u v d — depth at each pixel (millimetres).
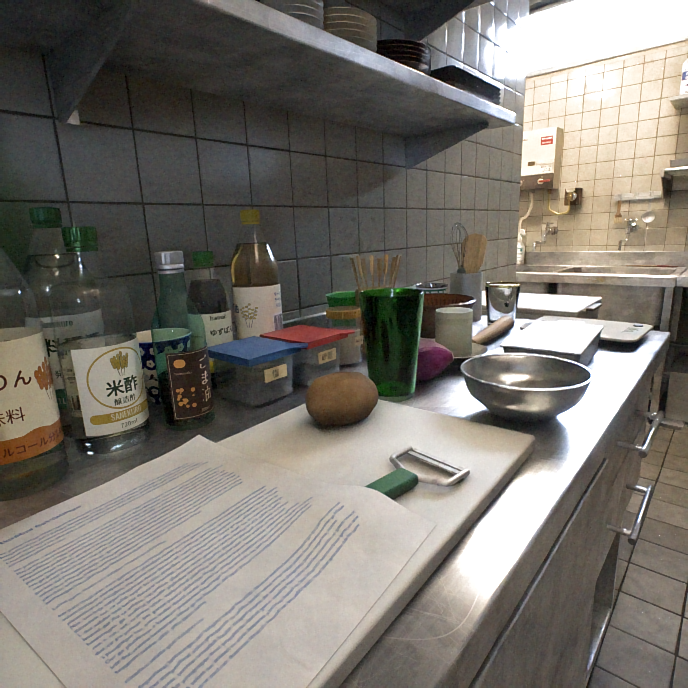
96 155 630
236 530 342
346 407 495
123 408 497
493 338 939
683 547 1556
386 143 1117
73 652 245
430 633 270
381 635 270
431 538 325
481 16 1394
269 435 502
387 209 1153
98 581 296
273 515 356
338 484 390
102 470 477
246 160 817
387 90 763
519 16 1596
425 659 254
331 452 458
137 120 666
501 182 1655
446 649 259
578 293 2618
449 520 344
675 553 1530
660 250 2790
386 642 265
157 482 413
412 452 440
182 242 743
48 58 570
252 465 436
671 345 2773
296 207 921
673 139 2644
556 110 2995
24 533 348
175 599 279
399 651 259
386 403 581
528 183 3064
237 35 531
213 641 249
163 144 699
